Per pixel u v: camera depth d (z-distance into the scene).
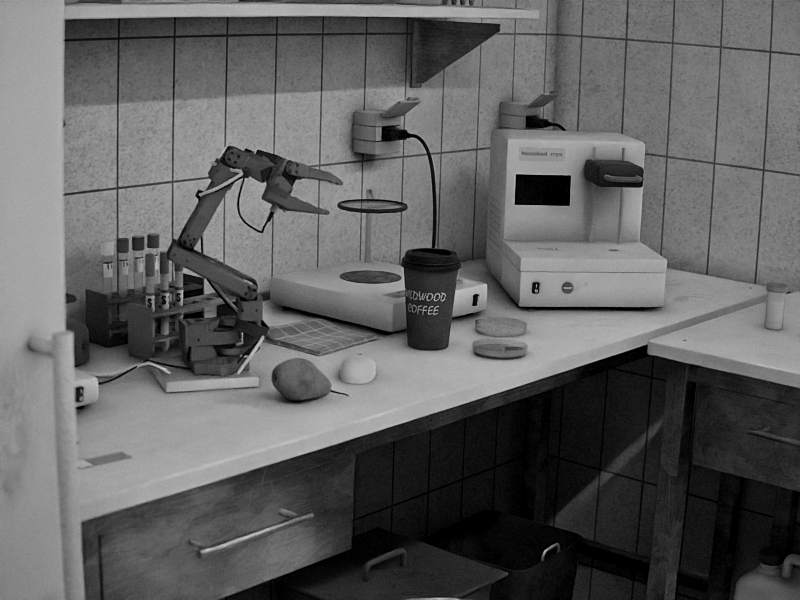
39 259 1.383
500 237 2.740
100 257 2.283
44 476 1.430
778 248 2.860
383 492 2.951
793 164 2.808
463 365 2.184
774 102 2.816
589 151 2.700
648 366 3.118
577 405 3.264
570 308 2.602
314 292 2.441
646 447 3.151
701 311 2.612
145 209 2.340
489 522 2.948
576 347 2.316
